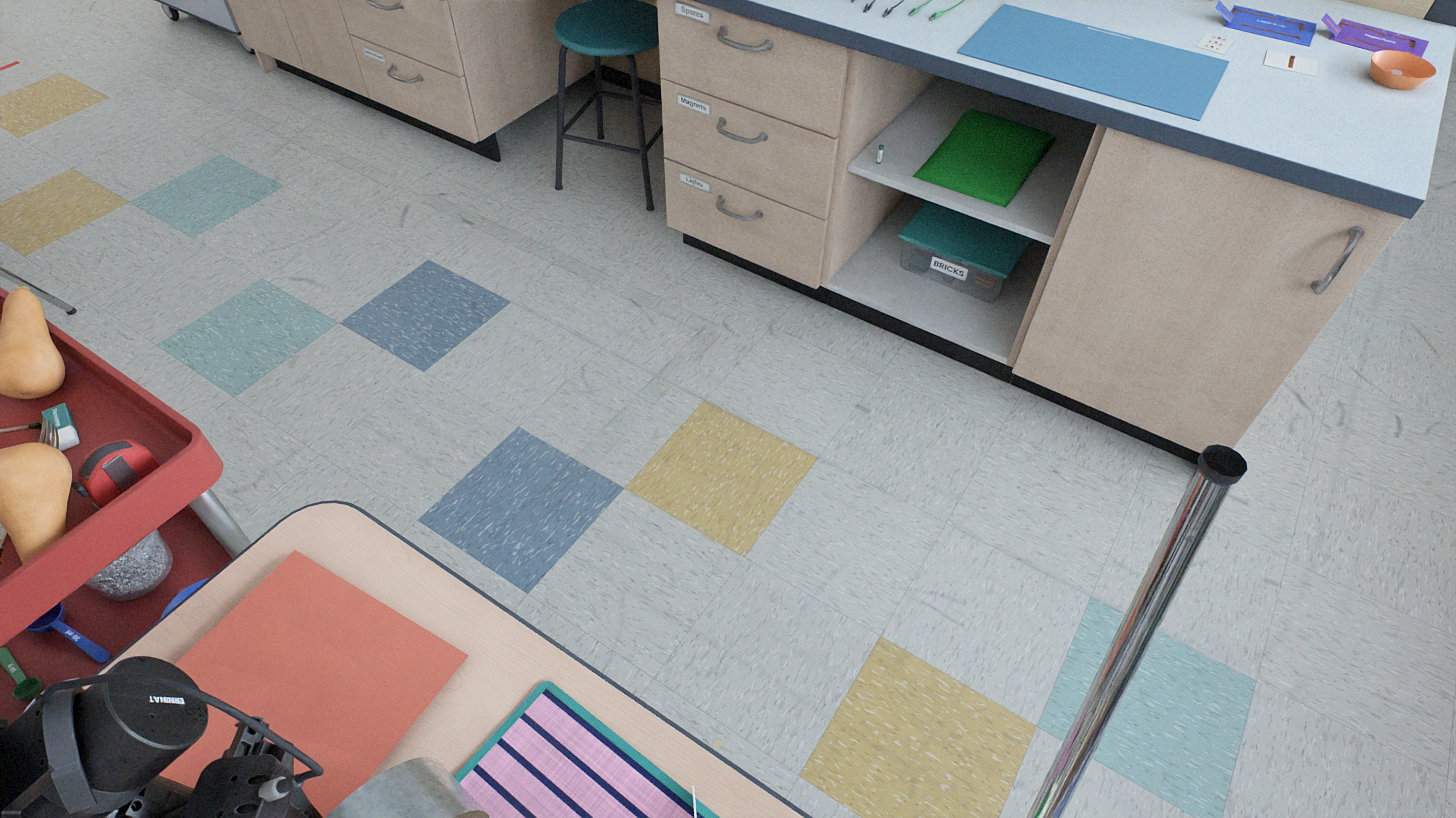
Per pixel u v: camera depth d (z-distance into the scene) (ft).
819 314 7.158
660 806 2.333
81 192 8.181
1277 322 4.920
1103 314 5.528
